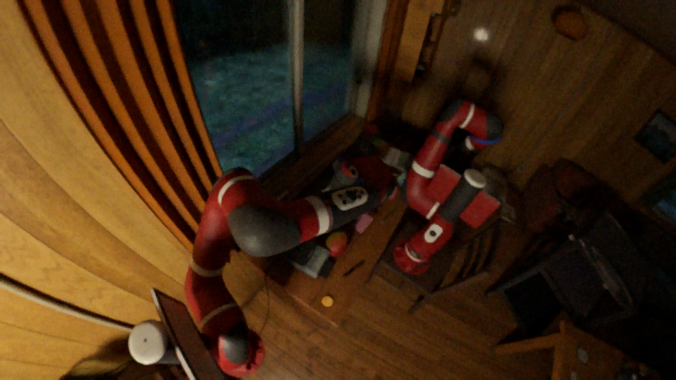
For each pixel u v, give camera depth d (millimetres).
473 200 697
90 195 377
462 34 1923
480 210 695
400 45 1502
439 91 2509
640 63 928
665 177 1123
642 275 674
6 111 165
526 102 1946
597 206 1934
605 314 1404
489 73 2019
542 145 2087
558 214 1769
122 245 504
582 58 1309
